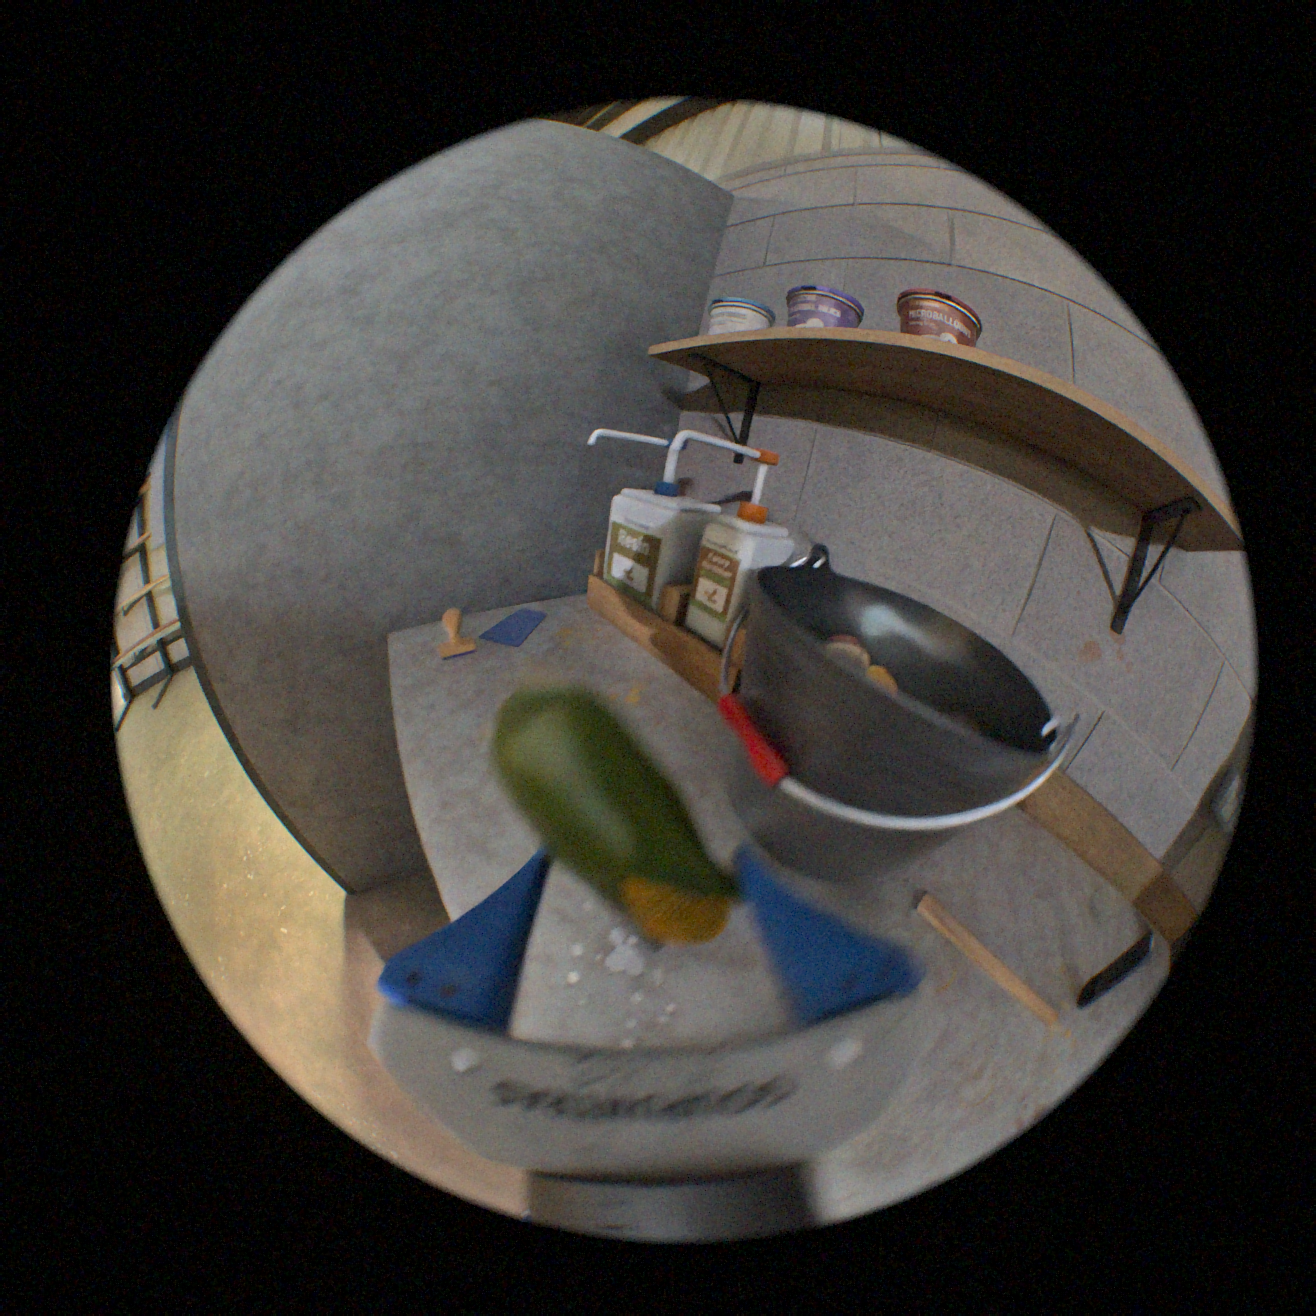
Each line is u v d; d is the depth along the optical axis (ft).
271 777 1.364
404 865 2.712
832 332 0.950
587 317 1.566
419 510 1.669
